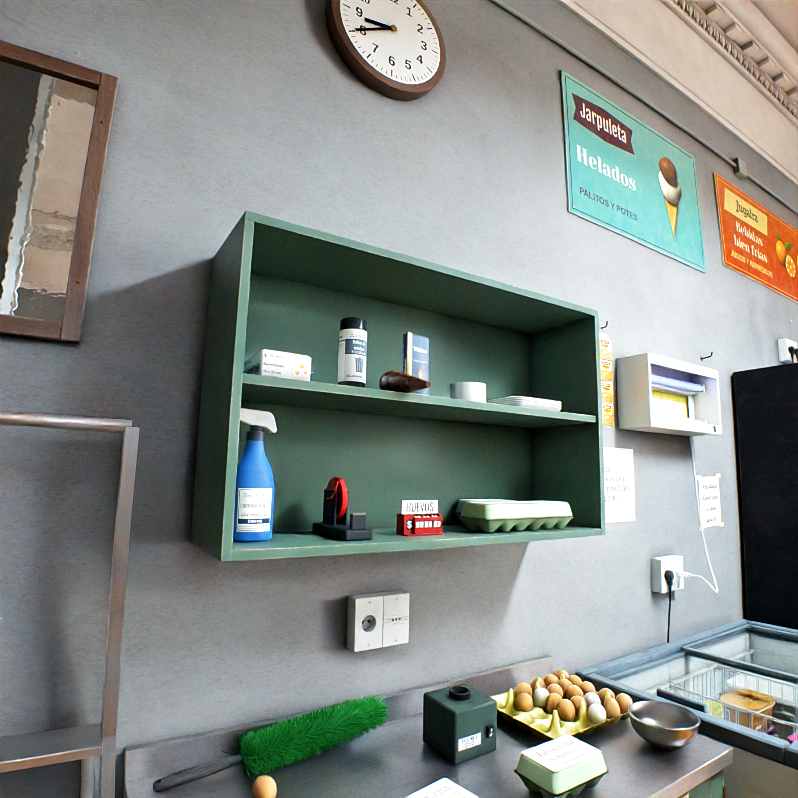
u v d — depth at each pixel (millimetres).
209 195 1172
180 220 1131
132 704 972
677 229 2262
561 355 1543
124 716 962
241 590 1111
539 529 1331
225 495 867
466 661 1402
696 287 2307
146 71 1123
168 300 1099
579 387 1475
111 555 987
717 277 2432
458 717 1061
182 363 1101
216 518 899
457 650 1390
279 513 1164
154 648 1006
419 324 1432
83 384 996
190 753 999
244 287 925
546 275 1757
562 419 1362
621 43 2208
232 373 898
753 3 2815
